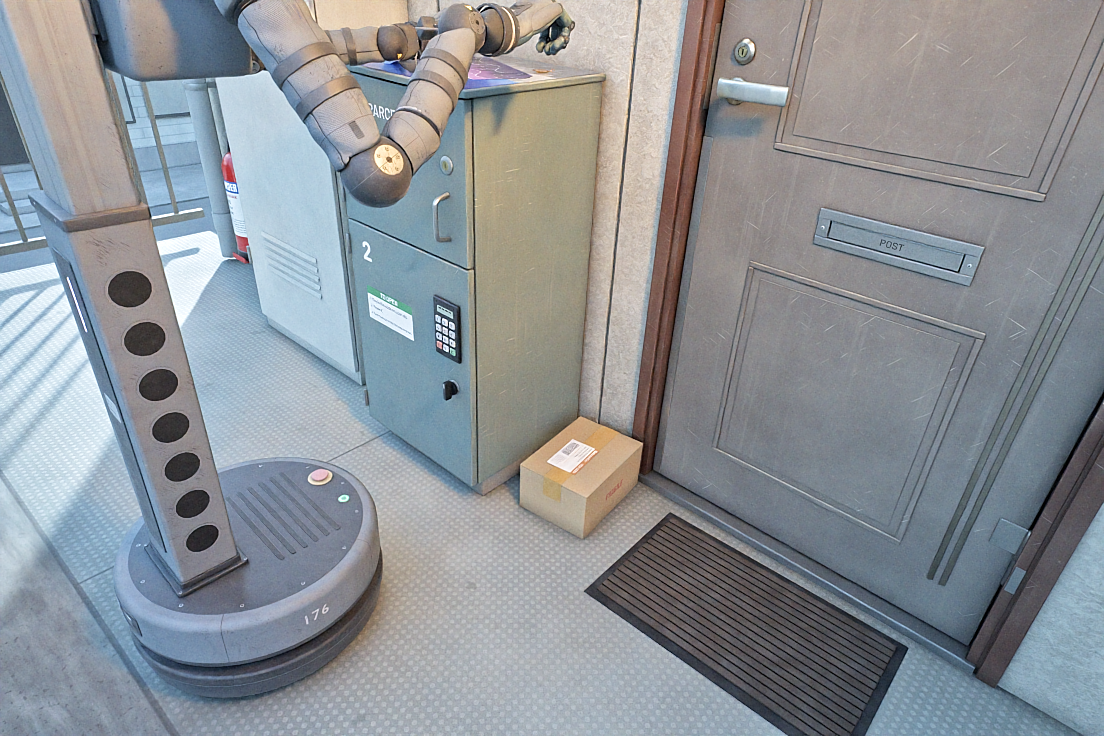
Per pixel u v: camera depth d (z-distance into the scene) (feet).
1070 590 3.941
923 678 4.443
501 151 4.317
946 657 4.560
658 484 5.808
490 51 3.158
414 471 5.924
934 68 3.556
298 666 4.009
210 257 9.666
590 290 5.593
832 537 4.958
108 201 2.903
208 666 3.831
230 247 9.458
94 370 3.449
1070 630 4.020
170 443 3.454
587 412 6.140
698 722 4.102
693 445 5.536
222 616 3.729
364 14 5.618
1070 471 3.712
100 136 2.800
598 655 4.452
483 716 4.069
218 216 9.213
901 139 3.763
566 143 4.732
